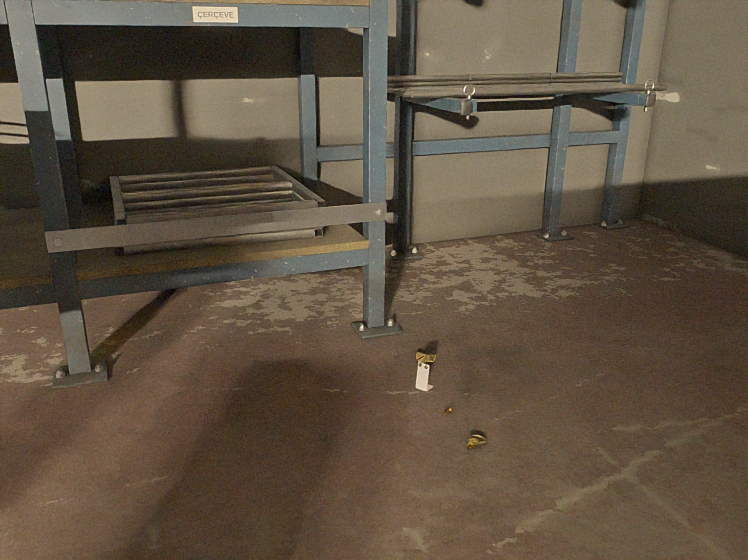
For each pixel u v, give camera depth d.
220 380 1.322
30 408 1.220
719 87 2.089
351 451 1.102
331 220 1.417
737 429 1.171
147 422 1.179
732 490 1.015
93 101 1.702
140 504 0.976
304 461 1.076
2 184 1.689
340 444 1.121
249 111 1.851
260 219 1.360
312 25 1.275
